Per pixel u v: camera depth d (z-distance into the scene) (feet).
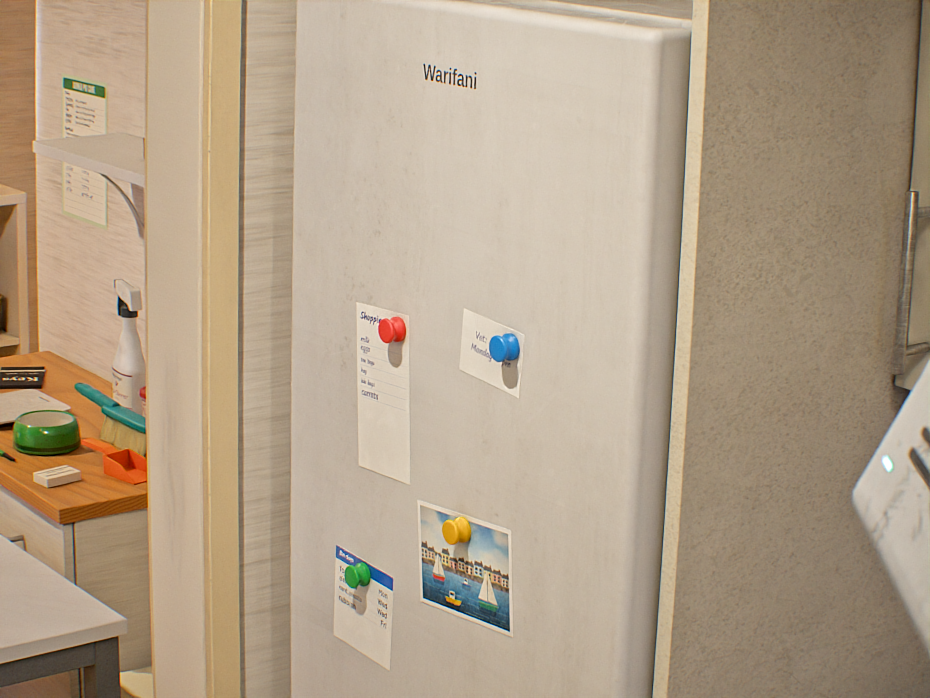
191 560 7.431
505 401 5.964
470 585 6.232
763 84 5.383
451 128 5.996
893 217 5.850
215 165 6.974
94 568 10.742
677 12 5.662
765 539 5.811
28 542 10.991
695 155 5.312
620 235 5.451
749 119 5.379
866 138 5.697
